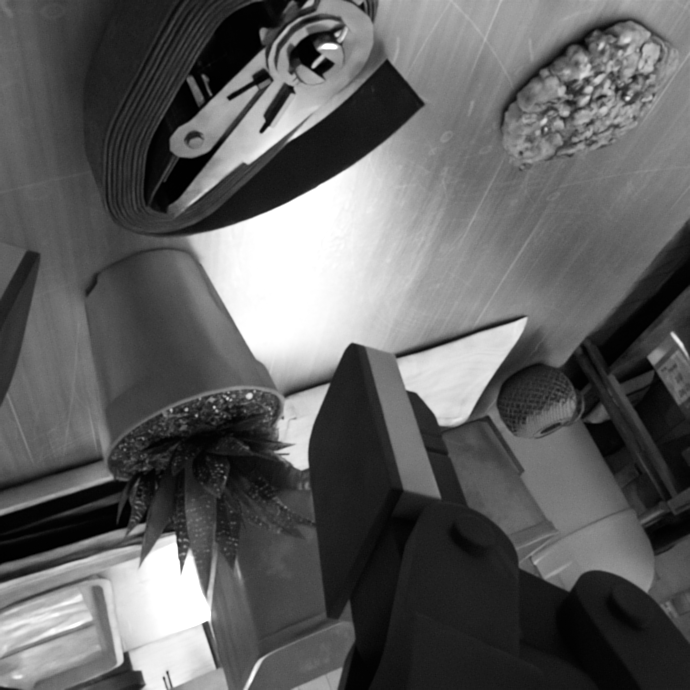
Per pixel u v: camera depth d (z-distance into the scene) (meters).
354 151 0.335
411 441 0.107
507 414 0.763
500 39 0.349
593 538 3.199
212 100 0.258
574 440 3.380
